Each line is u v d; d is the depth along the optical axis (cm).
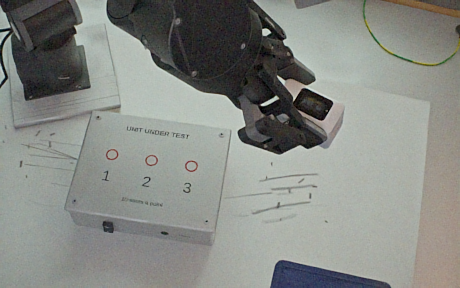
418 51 96.0
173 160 78.8
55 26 78.5
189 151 79.5
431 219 82.3
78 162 78.2
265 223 81.3
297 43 95.8
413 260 79.4
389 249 80.1
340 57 94.8
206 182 77.5
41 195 82.1
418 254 79.9
